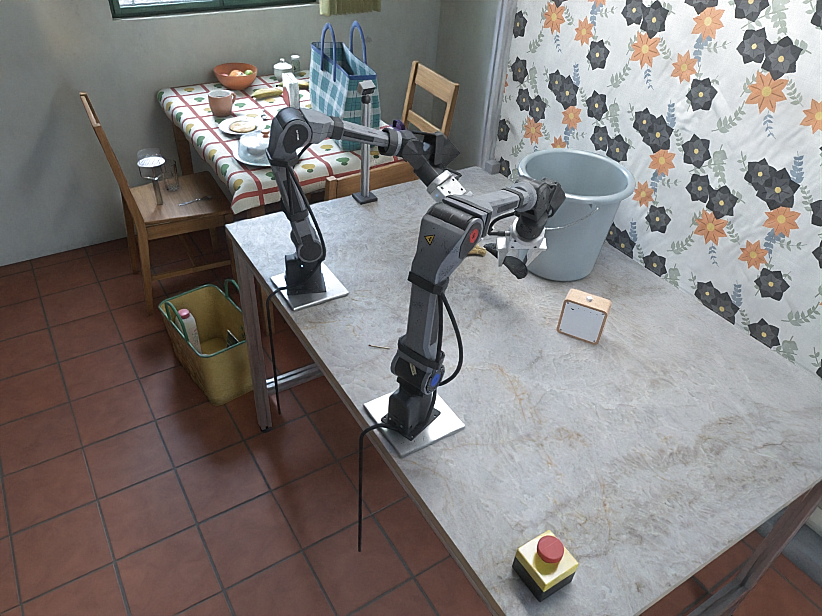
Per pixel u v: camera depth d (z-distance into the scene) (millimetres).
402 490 2104
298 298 1490
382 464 2185
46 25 2565
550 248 1551
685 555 1016
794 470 1168
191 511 2000
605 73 1623
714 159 1431
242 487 2080
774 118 1290
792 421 1268
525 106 1916
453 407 1249
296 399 2410
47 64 2642
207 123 2606
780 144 1295
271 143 1291
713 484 1132
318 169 2317
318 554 1905
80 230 3106
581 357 1390
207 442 2221
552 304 1541
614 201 1434
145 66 2852
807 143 1249
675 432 1227
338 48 2559
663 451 1188
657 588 969
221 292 2476
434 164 1421
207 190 2769
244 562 1872
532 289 1587
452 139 3784
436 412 1218
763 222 1375
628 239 1719
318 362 1370
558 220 1490
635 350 1418
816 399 1322
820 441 1229
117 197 3115
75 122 2823
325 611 1769
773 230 1361
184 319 2418
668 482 1131
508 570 980
